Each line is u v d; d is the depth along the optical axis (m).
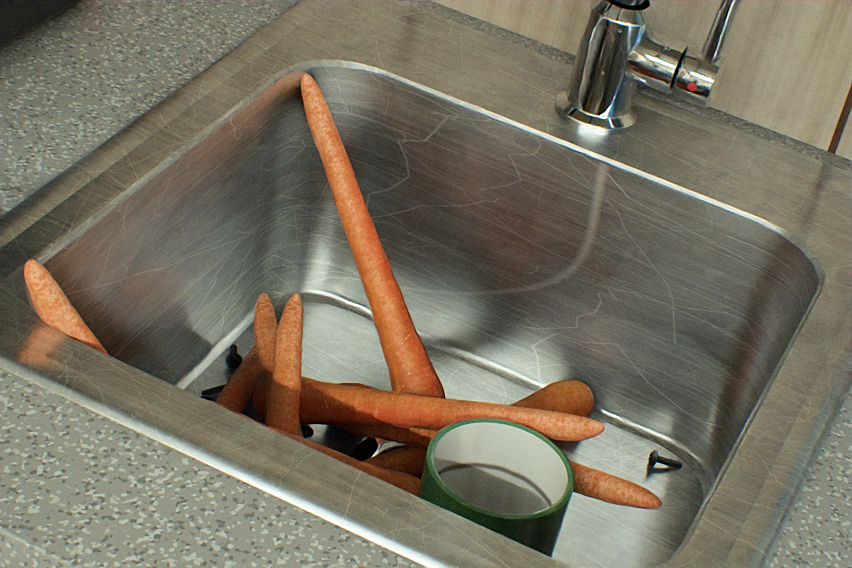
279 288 1.252
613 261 1.167
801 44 1.183
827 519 0.898
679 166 1.150
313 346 1.218
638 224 1.149
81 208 0.993
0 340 0.888
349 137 1.207
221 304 1.185
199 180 1.093
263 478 0.842
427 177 1.198
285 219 1.224
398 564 0.817
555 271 1.187
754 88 1.211
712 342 1.161
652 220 1.144
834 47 1.175
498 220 1.189
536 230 1.181
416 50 1.212
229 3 1.223
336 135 1.170
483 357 1.235
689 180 1.138
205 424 0.867
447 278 1.223
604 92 1.154
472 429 1.031
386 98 1.187
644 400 1.199
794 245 1.106
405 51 1.208
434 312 1.238
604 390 1.208
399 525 0.833
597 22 1.135
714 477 1.175
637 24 1.129
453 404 1.072
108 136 1.062
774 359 1.120
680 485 1.170
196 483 0.836
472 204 1.192
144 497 0.823
